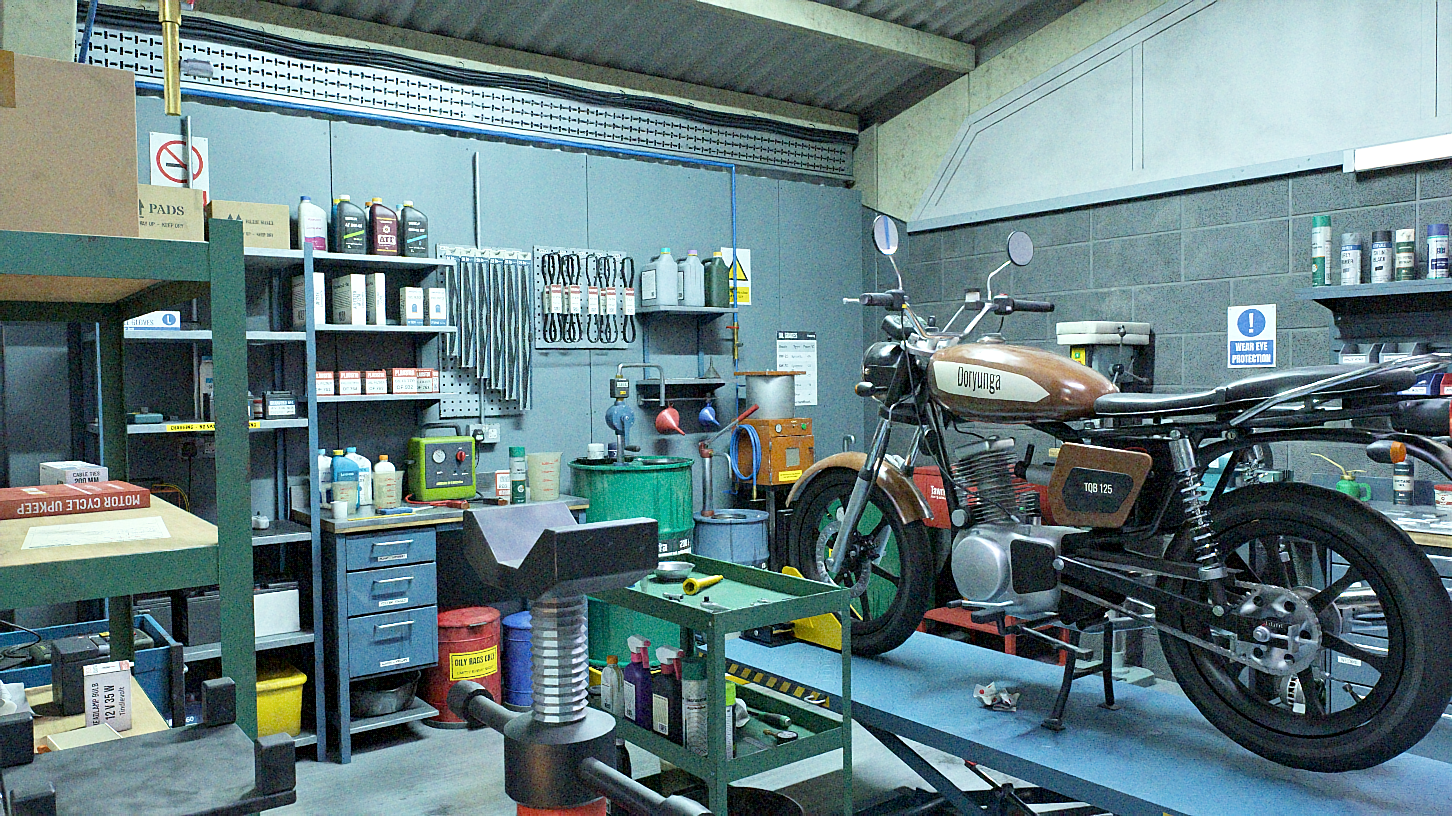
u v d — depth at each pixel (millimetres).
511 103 4888
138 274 1129
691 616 2410
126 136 1194
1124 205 4867
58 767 852
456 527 4135
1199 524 2195
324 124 4348
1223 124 4493
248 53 4192
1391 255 3882
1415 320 3910
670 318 5410
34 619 3665
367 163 4458
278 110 4331
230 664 1189
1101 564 2446
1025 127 5297
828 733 2555
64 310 1900
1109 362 4593
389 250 4277
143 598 3668
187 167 4016
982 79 5489
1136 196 4774
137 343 3949
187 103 4038
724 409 5631
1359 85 4065
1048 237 5201
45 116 1144
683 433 5152
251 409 3811
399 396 4273
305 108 4249
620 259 5203
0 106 1118
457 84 4721
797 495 3436
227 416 1183
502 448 4855
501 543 566
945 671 3013
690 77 5476
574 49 4994
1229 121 4472
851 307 6188
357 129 4430
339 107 4388
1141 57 4774
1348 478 4006
